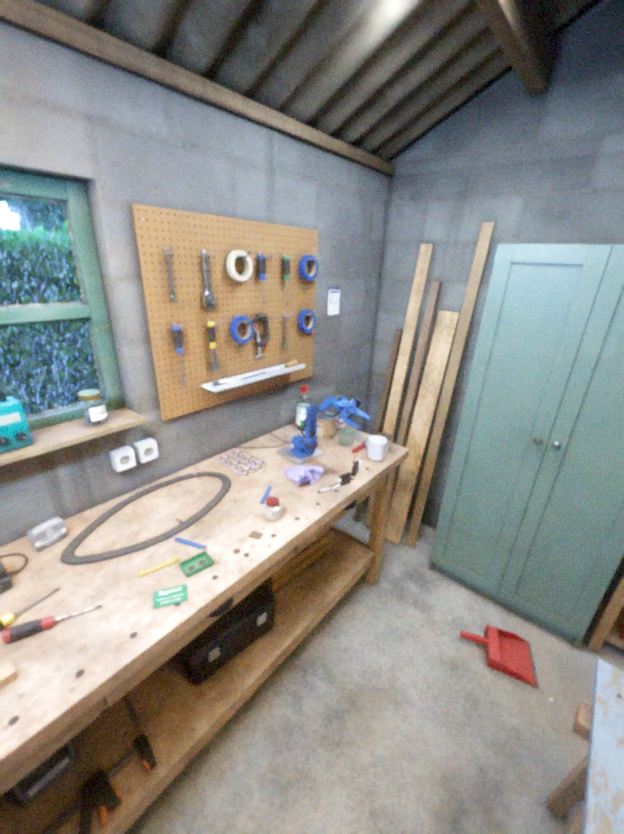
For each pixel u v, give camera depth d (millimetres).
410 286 2286
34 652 849
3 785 748
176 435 1532
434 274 2174
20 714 735
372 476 1613
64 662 831
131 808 1088
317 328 2049
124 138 1095
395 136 1958
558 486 1694
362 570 2031
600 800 771
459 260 2066
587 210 1668
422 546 2507
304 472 1556
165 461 1527
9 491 1124
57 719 738
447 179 1989
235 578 1069
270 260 1624
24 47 886
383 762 1410
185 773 1356
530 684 1692
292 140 1562
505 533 1912
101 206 1100
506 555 1944
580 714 939
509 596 2000
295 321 1860
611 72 1502
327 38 1224
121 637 891
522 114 1716
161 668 1460
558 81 1608
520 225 1842
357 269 2182
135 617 941
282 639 1592
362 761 1410
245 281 1552
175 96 1169
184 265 1325
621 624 1842
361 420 2761
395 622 1965
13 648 856
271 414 1956
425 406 2300
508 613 2045
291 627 1646
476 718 1561
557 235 1761
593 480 1598
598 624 1810
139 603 979
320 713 1554
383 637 1883
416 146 2086
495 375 1730
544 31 1433
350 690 1643
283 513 1352
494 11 1140
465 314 2049
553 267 1474
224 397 1643
